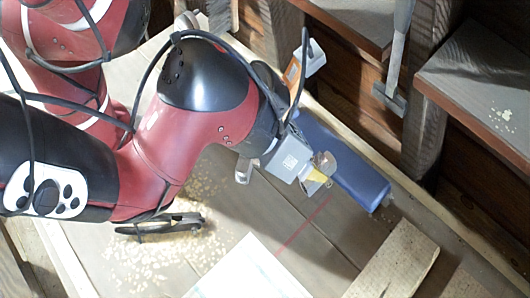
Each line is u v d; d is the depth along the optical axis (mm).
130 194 549
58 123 457
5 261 1320
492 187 930
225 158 948
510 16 691
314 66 665
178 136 569
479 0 731
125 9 587
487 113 611
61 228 851
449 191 1062
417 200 865
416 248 775
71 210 467
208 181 913
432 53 714
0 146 370
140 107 1050
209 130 589
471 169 961
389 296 724
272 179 911
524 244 923
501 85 646
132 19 616
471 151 935
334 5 776
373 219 844
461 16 760
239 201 882
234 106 593
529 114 607
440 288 749
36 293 1727
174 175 585
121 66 1146
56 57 666
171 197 605
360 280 745
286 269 791
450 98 632
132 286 777
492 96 632
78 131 488
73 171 457
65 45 637
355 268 785
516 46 710
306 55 640
